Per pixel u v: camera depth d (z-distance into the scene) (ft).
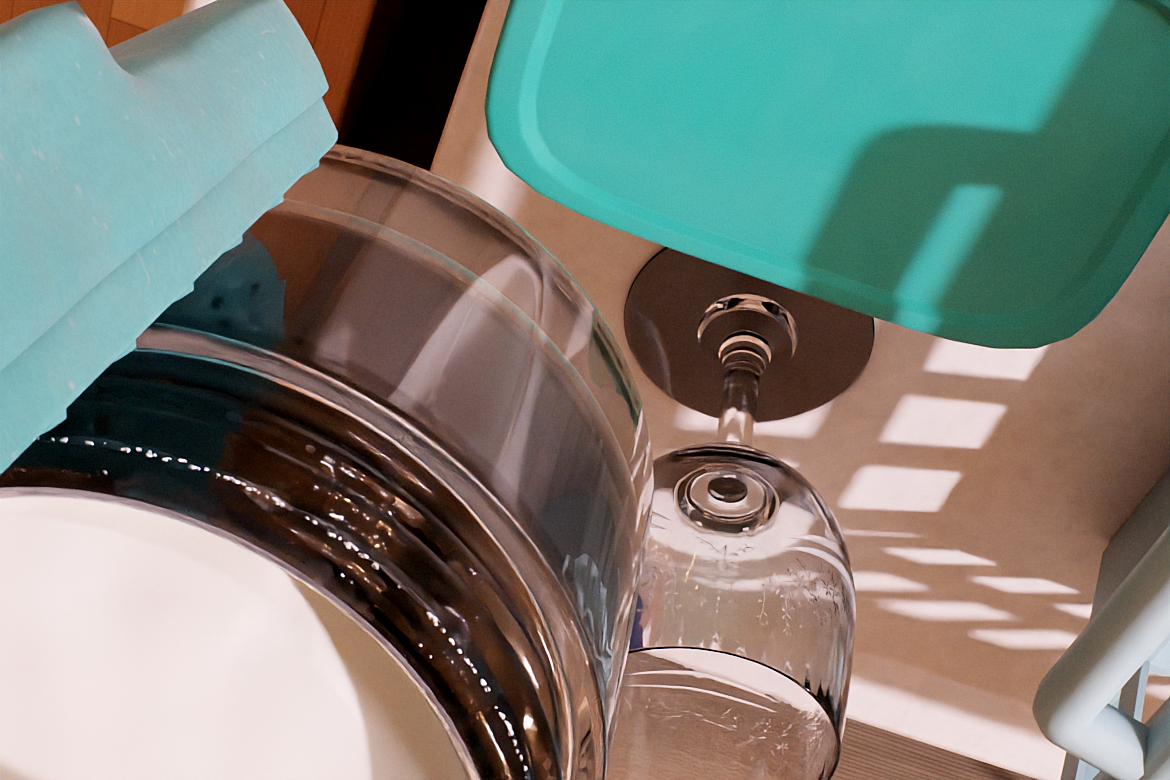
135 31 2.066
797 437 1.605
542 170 1.147
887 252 1.155
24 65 0.230
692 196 1.149
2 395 0.201
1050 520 1.627
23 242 0.212
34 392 0.209
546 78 1.104
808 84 1.077
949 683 1.809
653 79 1.092
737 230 1.162
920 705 1.840
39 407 0.209
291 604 0.330
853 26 1.044
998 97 1.061
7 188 0.214
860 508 1.654
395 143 2.596
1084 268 1.136
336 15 2.010
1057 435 1.554
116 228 0.239
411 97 2.697
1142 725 1.183
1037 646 1.749
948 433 1.573
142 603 0.334
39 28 0.238
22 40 0.232
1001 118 1.071
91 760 0.355
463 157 1.449
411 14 2.872
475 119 1.421
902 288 1.173
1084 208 1.106
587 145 1.135
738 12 1.050
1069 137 1.072
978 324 1.178
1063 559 1.659
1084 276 1.138
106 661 0.342
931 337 1.501
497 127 1.129
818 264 1.171
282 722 0.343
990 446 1.575
